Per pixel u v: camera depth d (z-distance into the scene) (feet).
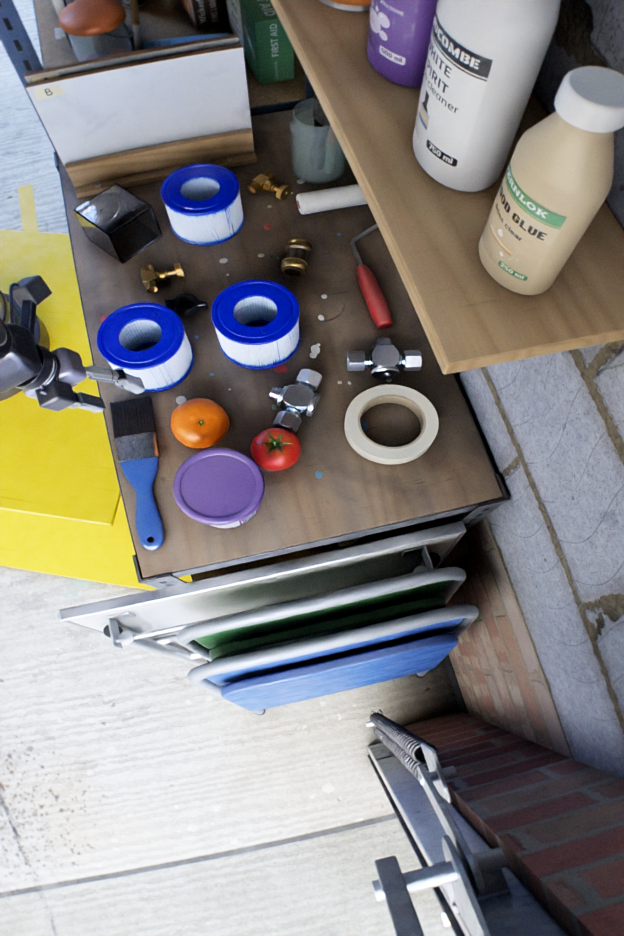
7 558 5.619
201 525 2.785
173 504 2.813
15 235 3.701
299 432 2.916
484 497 2.828
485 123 1.273
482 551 3.488
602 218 1.493
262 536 2.772
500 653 3.675
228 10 3.609
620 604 2.089
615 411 1.808
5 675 5.348
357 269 3.114
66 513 3.183
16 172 7.026
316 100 2.953
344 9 1.730
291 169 3.382
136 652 5.428
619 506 1.936
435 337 1.391
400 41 1.480
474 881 1.539
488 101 1.214
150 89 2.845
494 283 1.429
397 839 4.960
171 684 5.348
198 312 3.102
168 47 2.730
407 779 3.717
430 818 2.837
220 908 4.778
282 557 4.152
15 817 4.978
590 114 0.931
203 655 3.465
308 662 3.255
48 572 5.585
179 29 3.769
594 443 1.983
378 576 3.776
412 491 2.835
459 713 5.168
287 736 5.224
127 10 3.838
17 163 7.070
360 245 3.226
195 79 2.850
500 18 1.034
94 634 5.470
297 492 2.832
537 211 1.154
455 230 1.474
